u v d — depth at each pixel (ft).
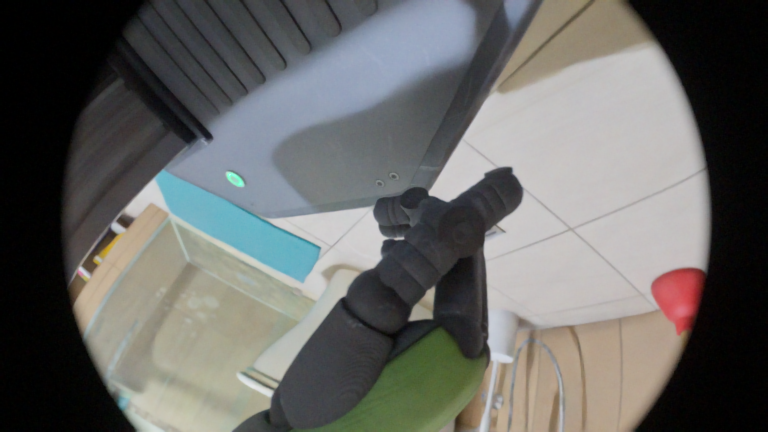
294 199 0.886
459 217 0.285
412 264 0.280
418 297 0.288
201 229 4.068
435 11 0.366
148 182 0.654
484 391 2.813
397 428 0.250
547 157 1.374
